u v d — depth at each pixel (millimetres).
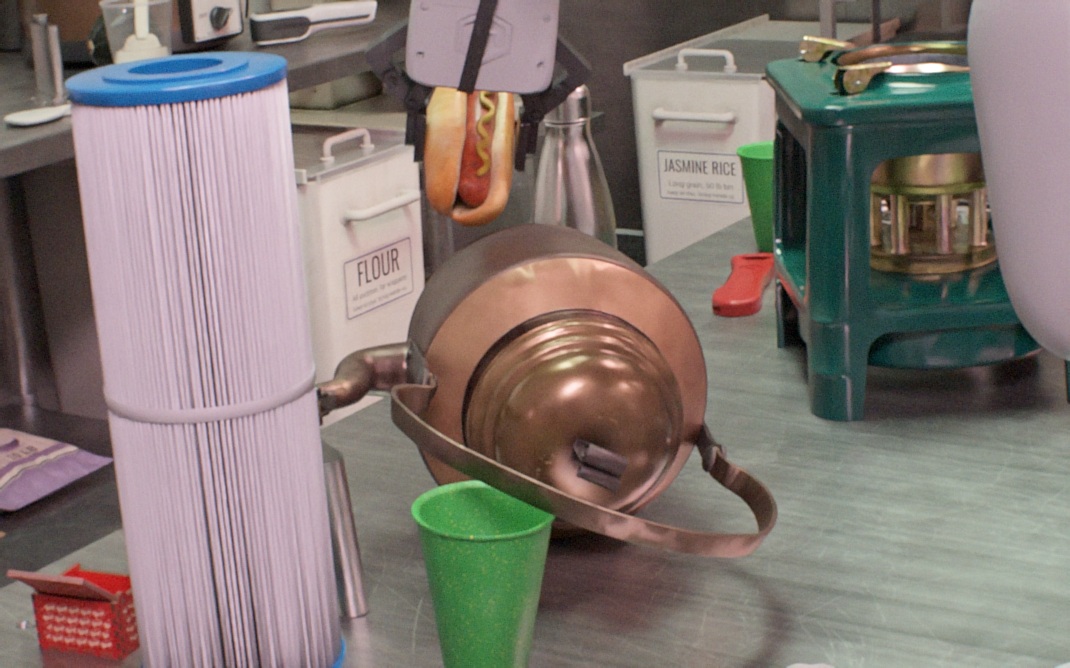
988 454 1516
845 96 1571
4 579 2969
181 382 1130
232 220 1116
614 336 1310
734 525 1417
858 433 1579
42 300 3803
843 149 1545
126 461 1165
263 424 1150
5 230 3688
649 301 1357
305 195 3379
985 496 1436
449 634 1188
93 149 1108
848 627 1247
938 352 1602
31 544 3097
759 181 2086
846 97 1553
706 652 1227
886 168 1616
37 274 3800
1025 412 1599
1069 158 905
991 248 1658
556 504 1170
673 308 1369
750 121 4063
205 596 1172
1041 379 1674
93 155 1112
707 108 4103
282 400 1155
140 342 1131
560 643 1252
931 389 1668
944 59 1694
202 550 1158
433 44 1383
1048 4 898
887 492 1457
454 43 1383
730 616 1274
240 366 1134
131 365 1137
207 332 1148
